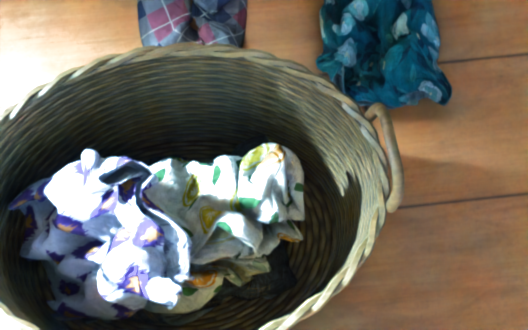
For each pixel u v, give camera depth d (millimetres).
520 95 1149
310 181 1101
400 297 1060
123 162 880
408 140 1127
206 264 960
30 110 921
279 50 1169
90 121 1016
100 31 1176
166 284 886
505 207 1098
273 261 1019
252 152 959
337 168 1030
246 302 1049
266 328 829
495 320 1051
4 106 1140
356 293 1061
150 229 878
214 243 931
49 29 1177
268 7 1190
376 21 1139
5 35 1174
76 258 930
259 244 919
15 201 951
